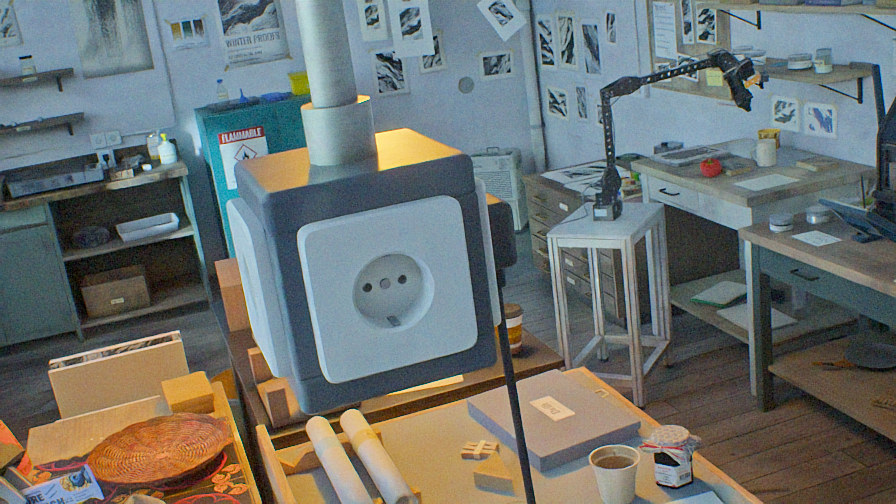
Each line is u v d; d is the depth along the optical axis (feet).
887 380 11.792
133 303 19.175
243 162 1.847
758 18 14.499
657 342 14.345
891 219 10.764
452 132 22.340
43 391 16.773
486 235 1.743
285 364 1.682
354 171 1.636
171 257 20.904
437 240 1.637
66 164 18.852
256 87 20.684
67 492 4.917
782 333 13.312
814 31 13.453
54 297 18.445
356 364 1.645
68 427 8.105
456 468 6.649
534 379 7.513
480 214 1.729
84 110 19.696
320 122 1.692
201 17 19.969
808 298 13.737
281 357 1.676
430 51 20.295
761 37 14.576
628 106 18.865
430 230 1.628
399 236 1.613
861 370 12.127
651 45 17.483
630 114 18.861
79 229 19.160
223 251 21.326
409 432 7.232
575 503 6.054
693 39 16.168
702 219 15.852
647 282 15.811
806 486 11.066
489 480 6.339
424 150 1.725
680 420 12.897
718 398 13.334
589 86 20.220
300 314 1.623
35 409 16.077
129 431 7.653
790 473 11.361
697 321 15.904
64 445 7.789
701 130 16.665
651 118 18.148
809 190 12.508
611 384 13.376
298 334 1.631
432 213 1.622
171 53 19.963
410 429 7.275
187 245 20.950
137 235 18.936
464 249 1.656
